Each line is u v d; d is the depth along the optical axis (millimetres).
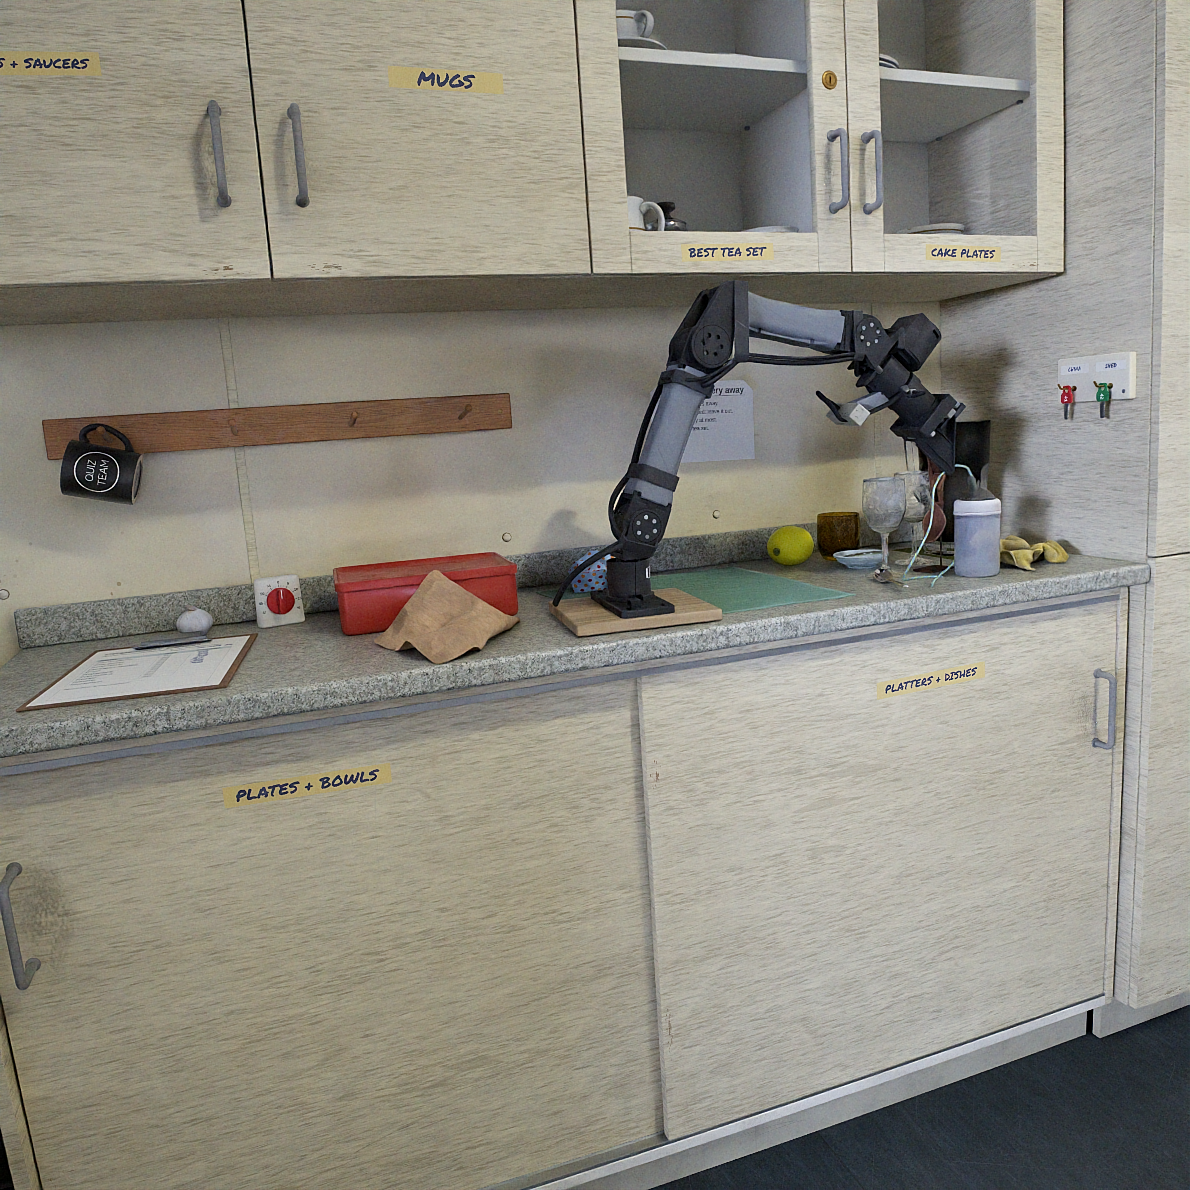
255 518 1524
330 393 1536
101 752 1053
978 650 1453
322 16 1150
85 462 1337
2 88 1049
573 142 1275
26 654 1374
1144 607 1529
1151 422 1476
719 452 1779
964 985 1542
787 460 1835
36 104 1063
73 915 1089
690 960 1355
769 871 1380
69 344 1400
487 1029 1287
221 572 1518
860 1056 1488
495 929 1271
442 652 1160
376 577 1417
